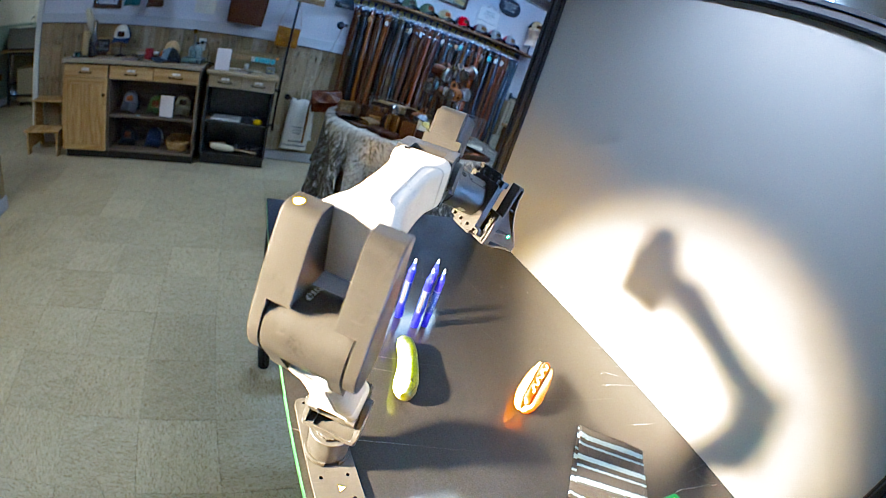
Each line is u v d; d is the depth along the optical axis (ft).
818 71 1.559
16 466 2.095
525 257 4.382
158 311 5.065
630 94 3.134
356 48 10.877
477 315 3.215
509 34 13.057
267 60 10.292
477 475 1.825
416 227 4.433
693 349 2.474
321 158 7.513
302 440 1.693
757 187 2.089
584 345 3.250
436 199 1.347
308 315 0.827
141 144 9.381
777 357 1.846
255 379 4.741
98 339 4.113
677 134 2.710
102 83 7.501
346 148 6.968
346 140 6.863
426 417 2.110
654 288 2.870
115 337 4.290
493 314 3.298
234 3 8.806
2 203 4.989
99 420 3.184
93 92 7.499
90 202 6.690
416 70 12.178
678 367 2.569
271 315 0.821
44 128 7.373
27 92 10.022
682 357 2.551
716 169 2.397
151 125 9.818
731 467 1.960
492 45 13.001
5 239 4.576
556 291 3.904
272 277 0.811
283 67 10.261
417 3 11.279
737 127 2.215
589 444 2.175
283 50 10.531
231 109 10.734
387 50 11.818
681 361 2.554
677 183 2.719
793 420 1.631
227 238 7.431
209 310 5.530
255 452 3.799
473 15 12.179
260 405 4.408
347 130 6.767
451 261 3.947
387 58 11.825
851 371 1.326
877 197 1.258
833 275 1.543
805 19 1.559
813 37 1.537
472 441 2.032
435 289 2.717
